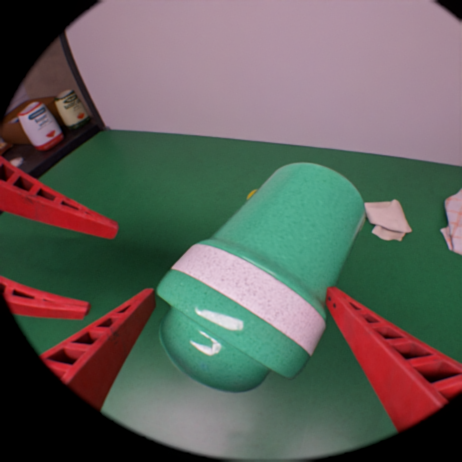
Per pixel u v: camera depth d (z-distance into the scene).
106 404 0.298
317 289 0.112
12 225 0.570
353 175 0.673
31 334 0.366
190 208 0.598
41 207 0.093
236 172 0.698
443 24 0.438
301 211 0.126
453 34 0.447
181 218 0.575
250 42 0.585
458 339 0.356
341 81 0.609
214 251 0.109
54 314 0.075
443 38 0.463
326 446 0.264
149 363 0.351
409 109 0.616
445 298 0.411
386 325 0.080
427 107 0.597
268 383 0.332
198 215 0.580
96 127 0.997
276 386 0.329
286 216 0.123
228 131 0.819
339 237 0.129
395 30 0.484
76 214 0.099
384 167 0.697
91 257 0.498
